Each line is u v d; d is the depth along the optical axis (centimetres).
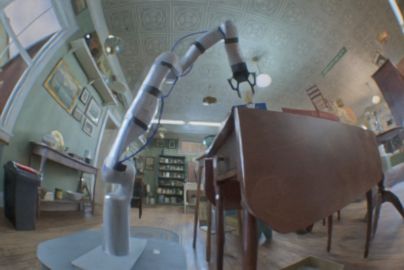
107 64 232.5
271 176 24.0
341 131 32.8
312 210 21.7
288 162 25.6
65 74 125.5
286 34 202.9
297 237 90.8
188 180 538.2
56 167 120.4
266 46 237.2
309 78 300.8
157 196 519.5
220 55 267.9
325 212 21.6
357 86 279.2
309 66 264.4
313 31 179.3
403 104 61.2
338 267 23.6
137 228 142.2
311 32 182.9
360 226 52.2
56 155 97.7
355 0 74.7
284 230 19.8
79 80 161.1
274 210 21.3
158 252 38.0
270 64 279.8
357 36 140.9
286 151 26.6
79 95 168.0
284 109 398.9
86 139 197.5
